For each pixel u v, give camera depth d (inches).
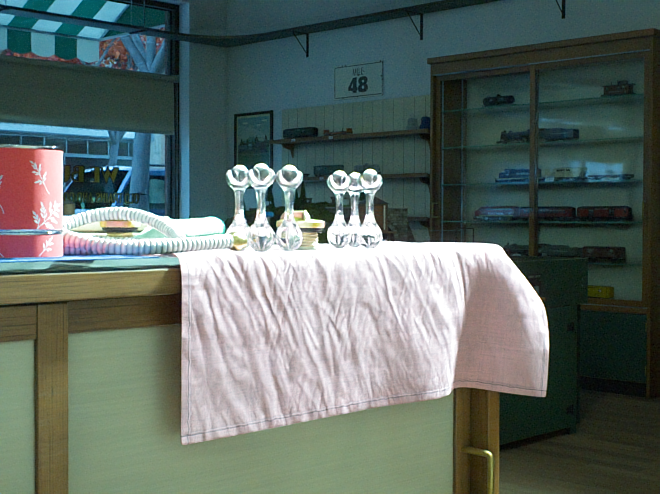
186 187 340.96
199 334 45.55
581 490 151.92
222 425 46.60
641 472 162.81
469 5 279.40
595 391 239.35
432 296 56.70
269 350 48.50
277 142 323.49
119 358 44.72
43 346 40.90
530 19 266.72
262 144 337.96
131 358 45.16
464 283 59.16
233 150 348.55
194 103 340.94
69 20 302.38
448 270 57.82
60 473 41.54
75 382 43.21
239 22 345.53
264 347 48.27
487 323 61.03
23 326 40.28
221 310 46.40
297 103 326.82
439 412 60.32
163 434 46.44
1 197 40.95
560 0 260.52
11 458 40.28
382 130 301.67
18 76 301.14
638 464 168.13
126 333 44.95
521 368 61.40
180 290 45.15
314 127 315.79
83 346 43.45
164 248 45.31
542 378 62.13
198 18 341.49
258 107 339.56
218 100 348.03
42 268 62.39
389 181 300.07
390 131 291.19
